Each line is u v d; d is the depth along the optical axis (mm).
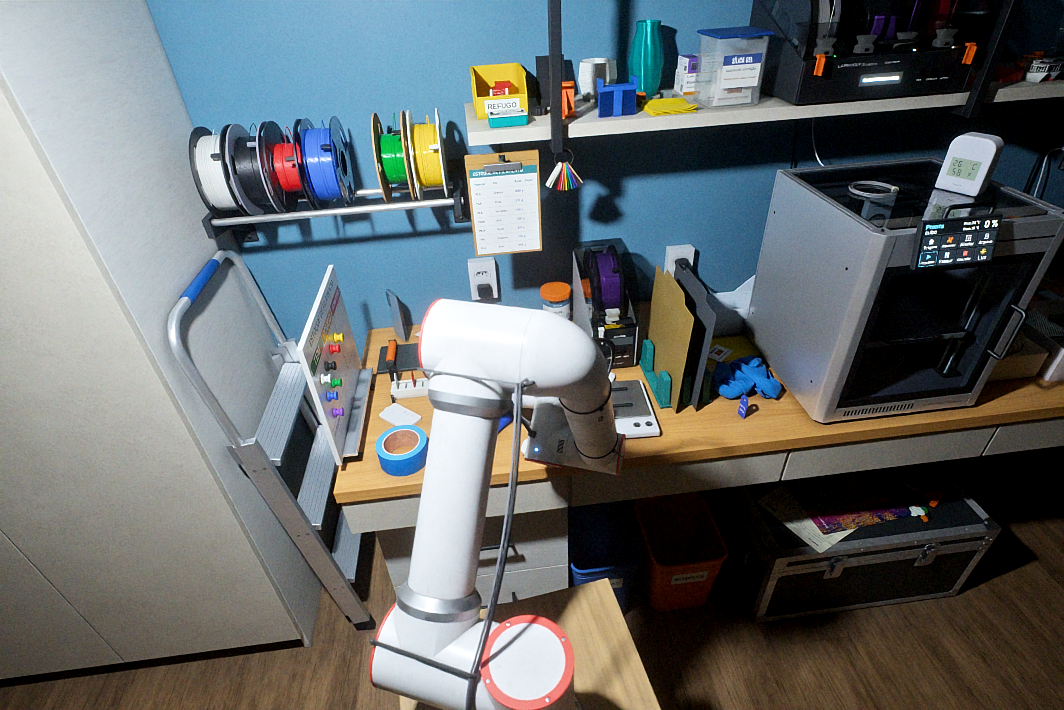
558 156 1474
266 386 1601
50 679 1684
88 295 979
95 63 1001
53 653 1565
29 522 1271
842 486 1701
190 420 1185
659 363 1410
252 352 1531
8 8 818
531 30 1301
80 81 956
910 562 1607
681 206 1593
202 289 1248
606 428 897
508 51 1320
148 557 1382
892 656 1616
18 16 836
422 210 1516
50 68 889
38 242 917
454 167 1452
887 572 1625
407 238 1557
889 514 1613
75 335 1020
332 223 1509
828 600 1680
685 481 1301
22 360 1036
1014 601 1728
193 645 1617
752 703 1535
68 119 918
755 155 1532
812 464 1317
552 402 1095
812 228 1196
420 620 719
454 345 728
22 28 841
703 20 1328
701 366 1270
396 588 1527
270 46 1262
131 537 1335
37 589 1404
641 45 1257
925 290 1396
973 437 1326
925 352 1398
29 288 960
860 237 1049
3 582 1375
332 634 1753
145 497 1266
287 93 1319
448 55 1311
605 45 1336
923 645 1636
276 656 1706
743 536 1720
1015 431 1330
